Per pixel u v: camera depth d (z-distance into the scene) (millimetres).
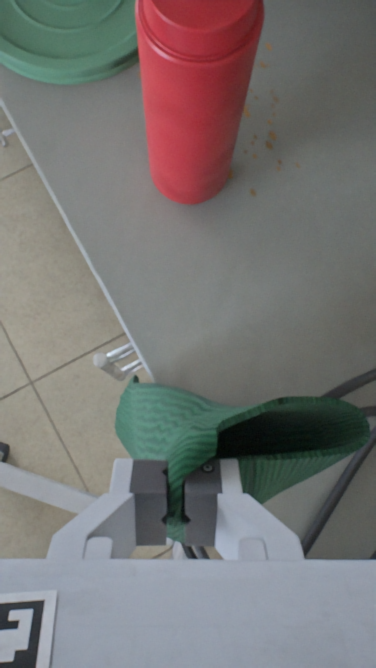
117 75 405
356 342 379
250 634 101
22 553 1223
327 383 375
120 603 107
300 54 408
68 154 397
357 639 100
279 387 375
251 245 388
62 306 1298
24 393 1270
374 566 116
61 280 1306
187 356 377
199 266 386
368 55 408
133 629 102
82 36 399
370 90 404
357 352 378
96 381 1275
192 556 427
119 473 156
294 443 218
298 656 97
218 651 98
